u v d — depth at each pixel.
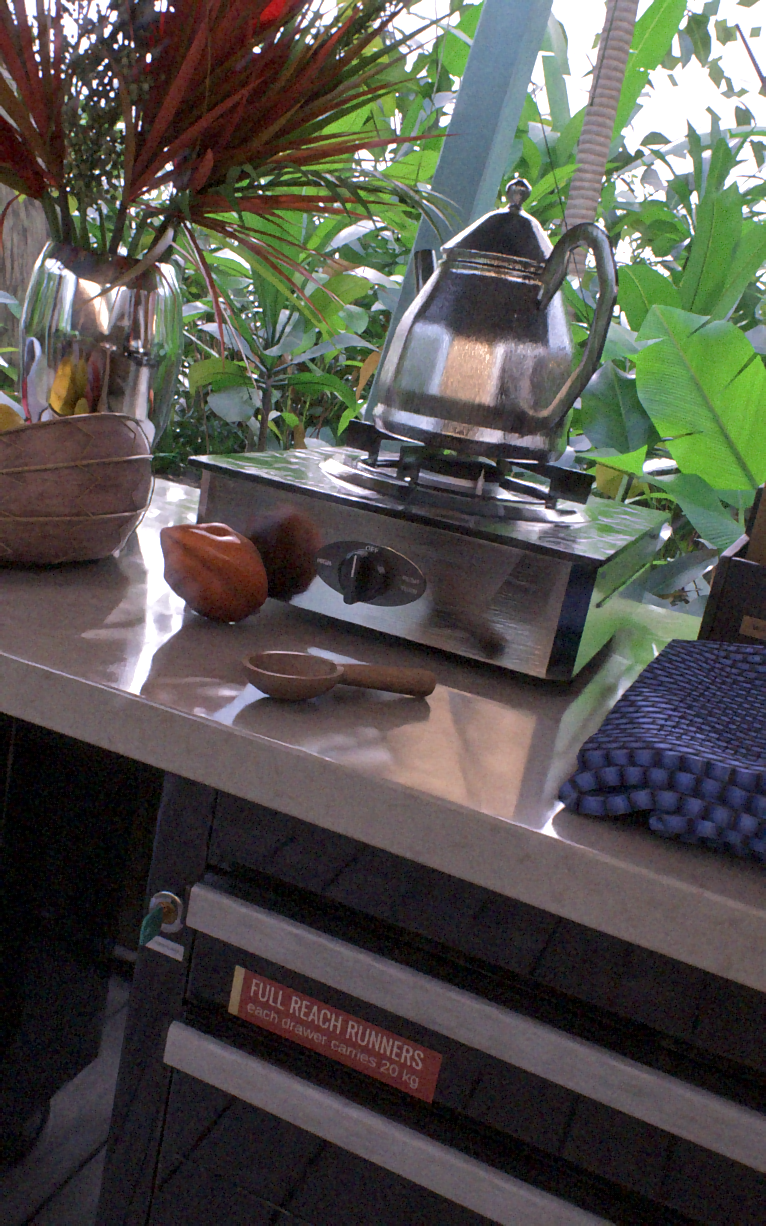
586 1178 0.666
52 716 0.663
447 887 0.671
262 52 1.019
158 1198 0.804
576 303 2.951
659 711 0.655
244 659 0.667
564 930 0.646
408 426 0.885
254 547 0.800
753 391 1.850
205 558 0.766
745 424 1.858
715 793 0.558
